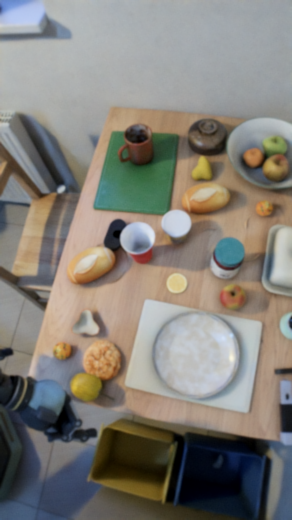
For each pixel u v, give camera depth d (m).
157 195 0.927
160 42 0.836
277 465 0.956
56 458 1.359
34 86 1.067
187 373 0.741
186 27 0.780
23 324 1.607
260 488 0.954
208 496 1.085
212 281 0.828
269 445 1.083
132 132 0.933
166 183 0.939
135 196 0.932
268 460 1.054
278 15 0.701
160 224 0.900
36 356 0.797
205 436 1.293
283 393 0.694
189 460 1.311
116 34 0.836
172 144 0.990
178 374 0.742
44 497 1.298
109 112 1.074
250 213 0.888
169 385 0.722
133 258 0.832
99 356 0.760
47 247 1.239
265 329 0.771
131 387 0.745
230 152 0.898
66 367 0.781
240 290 0.759
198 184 0.936
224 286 0.820
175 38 0.816
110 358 0.758
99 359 0.761
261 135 0.946
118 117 1.061
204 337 0.768
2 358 0.703
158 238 0.885
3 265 1.738
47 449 1.376
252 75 0.872
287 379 0.709
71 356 0.790
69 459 1.353
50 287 1.178
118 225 0.882
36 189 1.292
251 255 0.844
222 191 0.861
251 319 0.784
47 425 0.525
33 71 1.004
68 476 1.326
